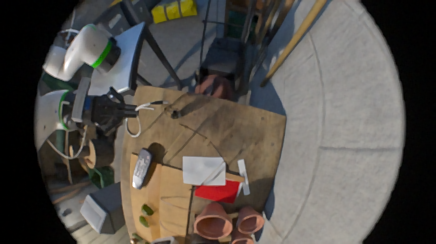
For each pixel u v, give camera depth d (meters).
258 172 0.323
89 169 0.810
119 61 0.317
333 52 0.140
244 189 0.314
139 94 0.341
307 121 0.242
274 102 0.475
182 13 1.253
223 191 0.305
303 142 0.242
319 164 0.168
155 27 1.351
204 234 0.217
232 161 0.325
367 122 0.070
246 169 0.323
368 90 0.064
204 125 0.335
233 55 1.022
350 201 0.060
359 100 0.088
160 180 0.307
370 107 0.063
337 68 0.138
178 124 0.333
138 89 0.343
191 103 0.341
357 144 0.086
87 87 0.114
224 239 0.289
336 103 0.149
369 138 0.062
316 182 0.158
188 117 0.336
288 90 0.366
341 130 0.130
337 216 0.069
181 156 0.323
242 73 1.263
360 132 0.084
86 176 0.893
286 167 0.285
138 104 0.337
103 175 0.860
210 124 0.336
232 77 1.089
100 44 0.192
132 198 0.292
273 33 0.416
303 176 0.205
